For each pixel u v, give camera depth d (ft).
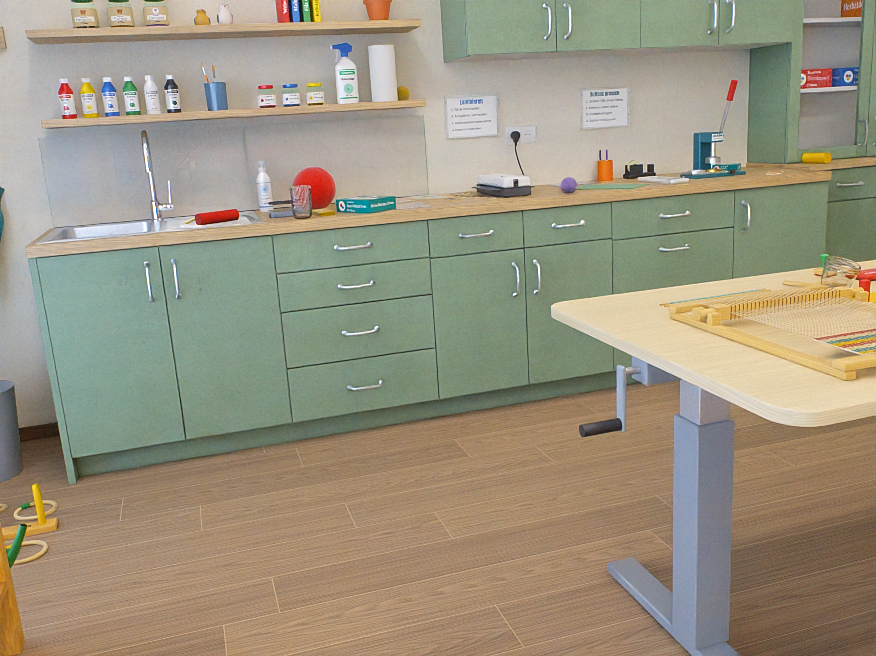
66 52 10.561
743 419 10.506
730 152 13.799
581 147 12.974
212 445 10.446
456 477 9.335
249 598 7.163
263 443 10.640
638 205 11.277
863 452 9.307
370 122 11.906
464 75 12.172
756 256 12.034
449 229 10.538
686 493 5.750
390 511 8.613
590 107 12.846
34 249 9.105
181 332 9.808
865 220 13.101
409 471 9.577
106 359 9.617
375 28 11.048
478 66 12.206
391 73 11.328
